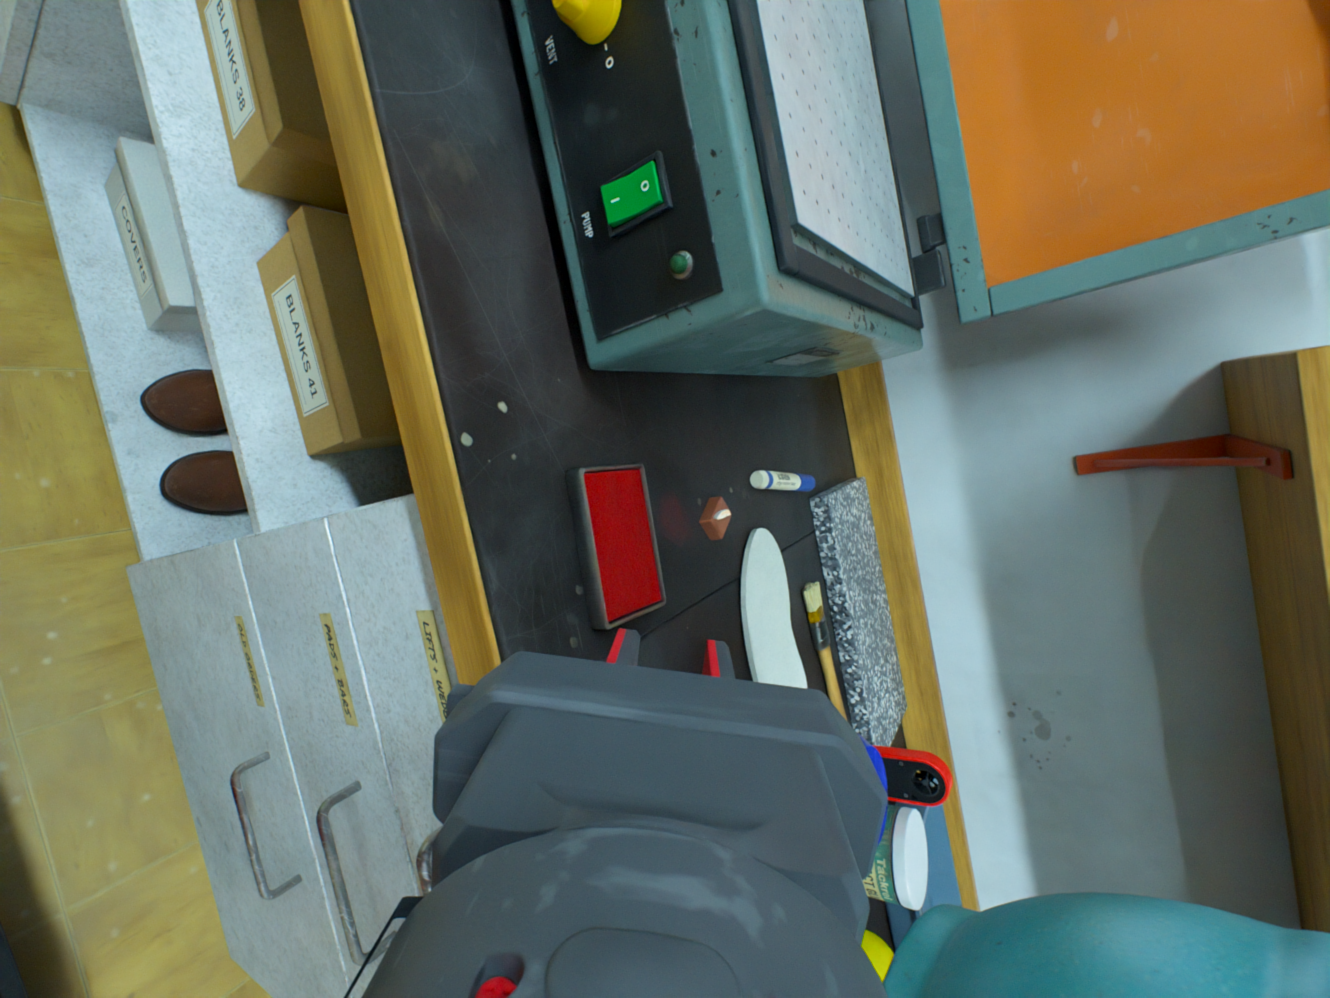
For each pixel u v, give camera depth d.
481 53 0.338
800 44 0.364
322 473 0.596
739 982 0.066
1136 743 0.723
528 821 0.108
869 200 0.469
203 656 0.615
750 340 0.364
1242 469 0.602
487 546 0.295
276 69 0.494
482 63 0.337
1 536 0.738
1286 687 0.574
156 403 0.764
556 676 0.156
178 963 0.821
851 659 0.671
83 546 0.798
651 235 0.310
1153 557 0.682
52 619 0.765
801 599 0.613
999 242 0.615
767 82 0.312
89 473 0.813
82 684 0.780
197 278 0.530
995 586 0.783
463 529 0.290
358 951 0.428
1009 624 0.781
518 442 0.321
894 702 0.764
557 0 0.278
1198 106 0.548
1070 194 0.601
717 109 0.280
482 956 0.069
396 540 0.356
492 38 0.347
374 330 0.536
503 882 0.080
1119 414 0.678
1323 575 0.443
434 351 0.287
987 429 0.757
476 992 0.067
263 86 0.500
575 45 0.317
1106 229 0.580
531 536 0.320
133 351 0.778
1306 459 0.440
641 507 0.385
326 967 0.561
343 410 0.521
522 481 0.320
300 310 0.538
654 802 0.117
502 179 0.338
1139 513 0.683
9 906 0.705
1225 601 0.652
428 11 0.310
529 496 0.323
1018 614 0.773
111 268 0.771
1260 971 0.135
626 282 0.324
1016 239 0.620
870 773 0.145
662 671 0.165
